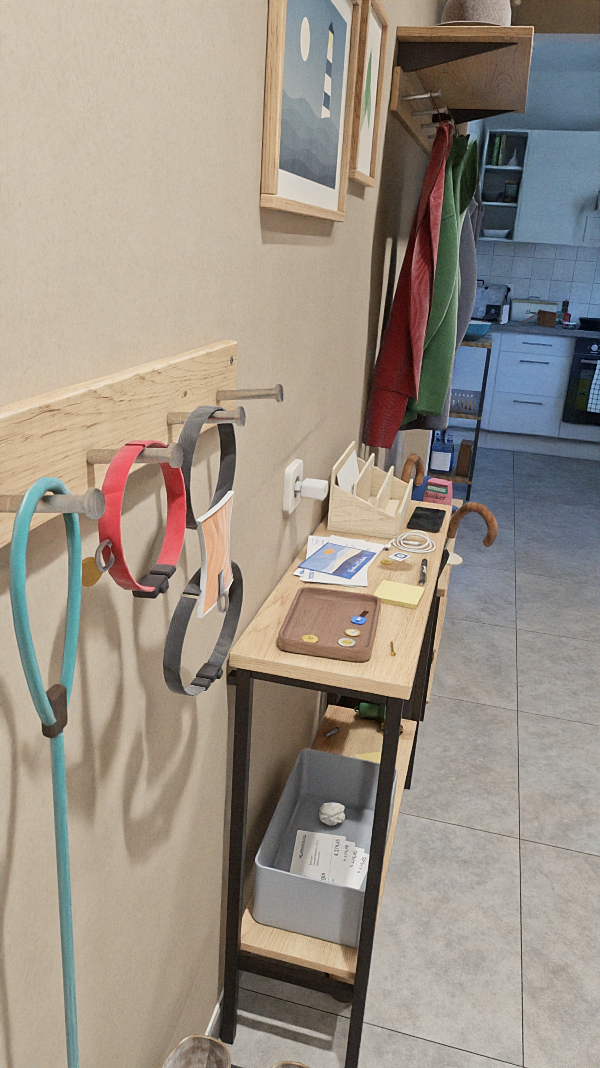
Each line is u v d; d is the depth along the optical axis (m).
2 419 0.508
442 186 1.907
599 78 5.447
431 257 1.945
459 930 1.694
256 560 1.246
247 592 1.221
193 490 0.923
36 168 0.536
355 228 1.643
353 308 1.750
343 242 1.546
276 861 1.547
